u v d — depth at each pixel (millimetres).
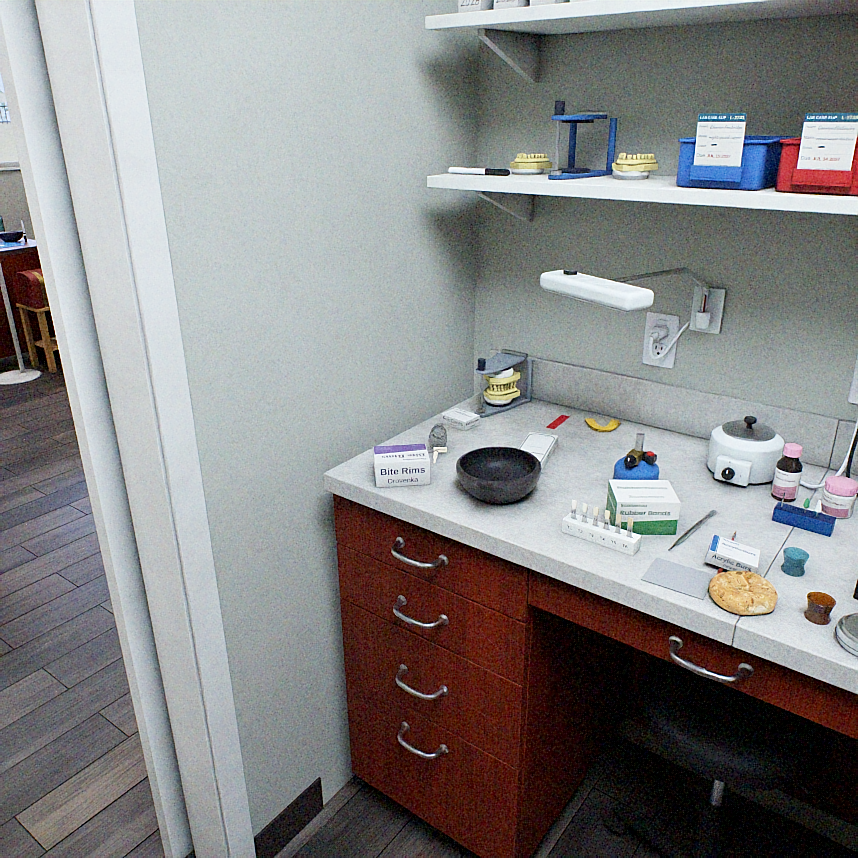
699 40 1357
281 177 1273
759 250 1408
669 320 1550
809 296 1382
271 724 1582
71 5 973
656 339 1552
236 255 1235
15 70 1041
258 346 1317
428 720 1527
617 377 1649
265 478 1404
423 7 1456
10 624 2459
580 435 1598
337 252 1420
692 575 1115
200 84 1112
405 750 1608
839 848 1692
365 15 1341
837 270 1341
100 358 1240
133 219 1064
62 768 1918
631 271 1572
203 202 1162
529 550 1191
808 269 1368
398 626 1490
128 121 1026
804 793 1680
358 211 1440
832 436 1418
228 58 1140
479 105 1662
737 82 1342
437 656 1445
